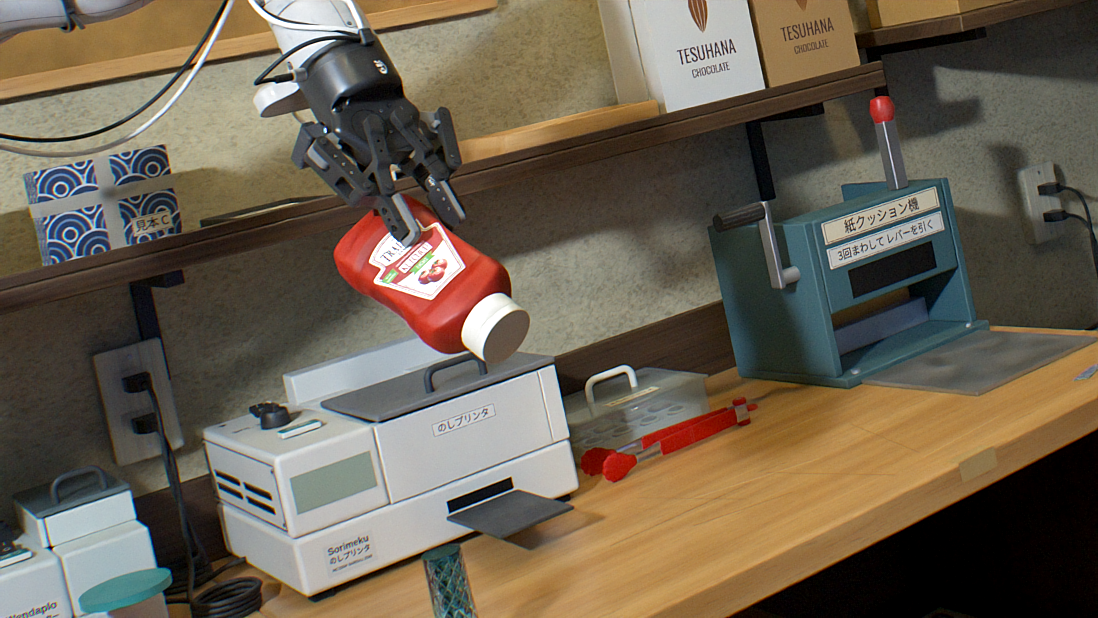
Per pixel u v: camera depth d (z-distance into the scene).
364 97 1.205
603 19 1.911
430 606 1.307
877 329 1.930
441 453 1.461
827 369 1.792
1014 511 1.919
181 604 1.445
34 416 1.502
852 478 1.431
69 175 1.433
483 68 1.863
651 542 1.364
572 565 1.344
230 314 1.638
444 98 1.826
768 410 1.747
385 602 1.340
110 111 1.589
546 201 1.891
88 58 1.571
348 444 1.407
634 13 1.868
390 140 1.200
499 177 1.641
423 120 1.243
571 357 1.863
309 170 1.714
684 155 2.024
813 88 1.919
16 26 1.146
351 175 1.154
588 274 1.913
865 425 1.602
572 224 1.909
